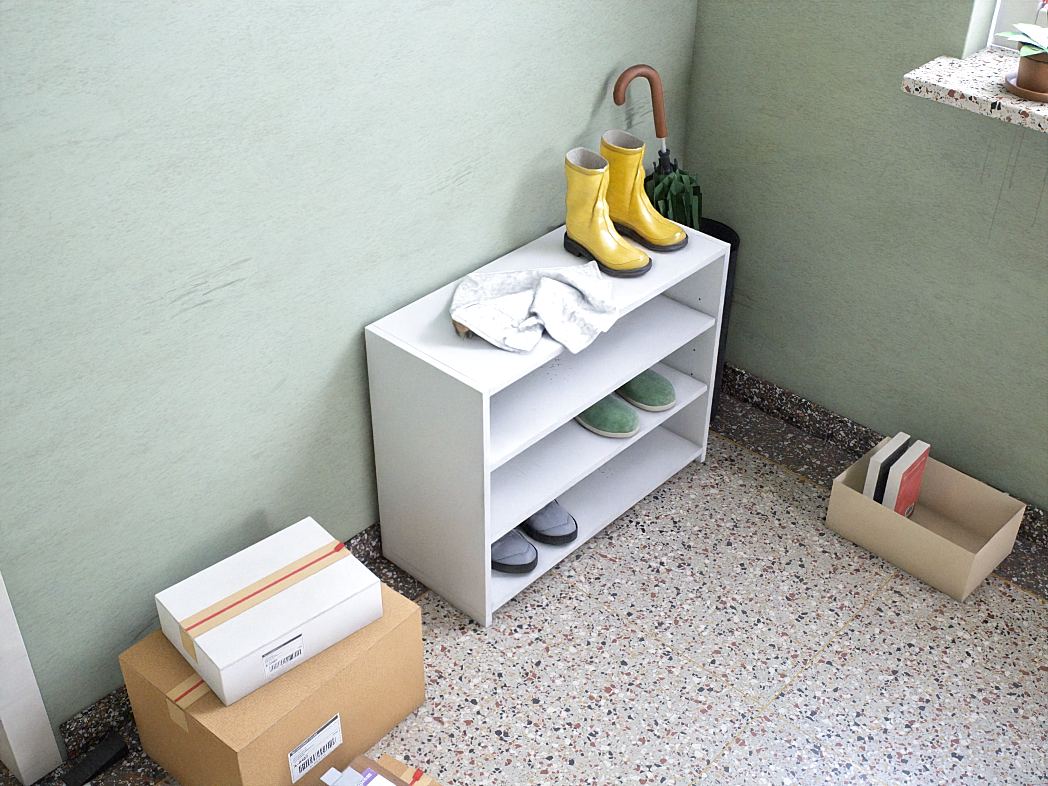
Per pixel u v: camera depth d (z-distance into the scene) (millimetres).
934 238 2460
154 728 2037
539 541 2509
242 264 1965
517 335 2176
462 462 2187
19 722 1999
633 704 2229
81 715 2090
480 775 2099
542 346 2172
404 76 2063
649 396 2581
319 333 2159
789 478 2762
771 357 2890
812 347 2793
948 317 2516
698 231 2532
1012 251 2357
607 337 2515
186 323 1928
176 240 1850
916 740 2169
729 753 2142
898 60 2351
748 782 2093
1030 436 2503
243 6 1771
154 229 1812
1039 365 2421
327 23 1897
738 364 2971
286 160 1946
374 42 1983
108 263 1776
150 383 1923
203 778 1990
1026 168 2268
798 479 2760
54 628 1979
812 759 2133
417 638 2124
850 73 2432
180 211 1834
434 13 2056
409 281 2282
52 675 2016
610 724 2191
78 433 1858
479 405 2076
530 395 2345
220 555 2200
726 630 2380
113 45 1644
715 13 2589
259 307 2029
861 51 2396
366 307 2223
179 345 1935
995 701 2243
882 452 2528
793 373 2864
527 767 2114
